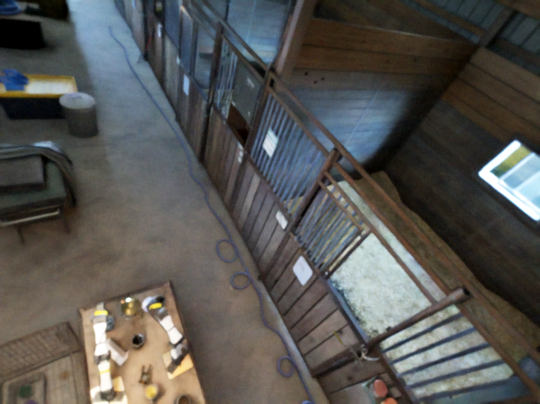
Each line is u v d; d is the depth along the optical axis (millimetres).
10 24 5453
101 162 4445
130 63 6596
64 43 6382
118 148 4738
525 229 4206
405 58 3644
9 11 5425
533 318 4352
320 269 2700
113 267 3438
